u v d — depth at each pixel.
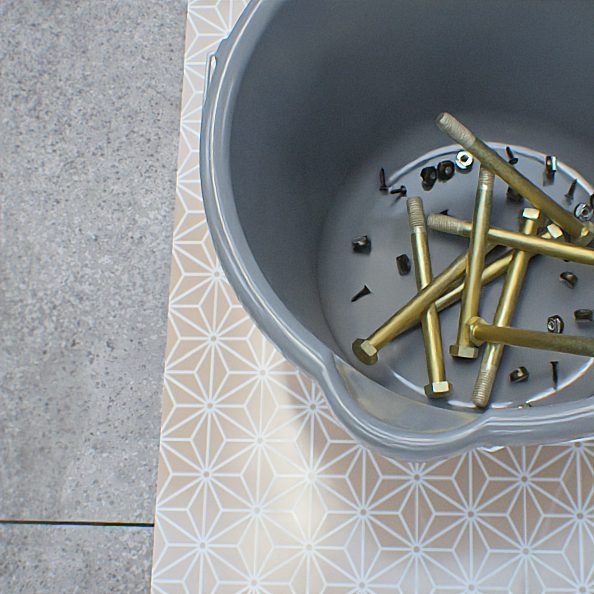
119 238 1.982
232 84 0.788
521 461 0.949
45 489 1.875
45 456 1.889
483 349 0.971
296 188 0.919
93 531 1.851
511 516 0.938
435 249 0.997
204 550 0.948
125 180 2.010
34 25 2.103
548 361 0.964
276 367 0.984
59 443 1.894
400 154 1.017
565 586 0.920
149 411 1.897
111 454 1.883
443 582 0.928
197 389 0.984
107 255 1.975
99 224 1.991
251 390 0.981
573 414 0.710
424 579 0.929
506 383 0.962
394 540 0.939
